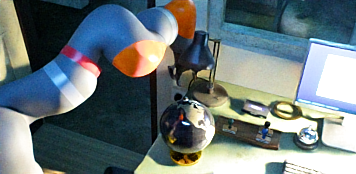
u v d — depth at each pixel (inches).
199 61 52.31
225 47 68.87
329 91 57.21
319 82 57.00
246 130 62.39
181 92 77.76
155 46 41.22
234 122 63.84
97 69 39.72
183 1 52.64
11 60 85.96
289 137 61.63
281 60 66.03
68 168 92.81
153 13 45.96
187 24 53.22
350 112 57.84
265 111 65.60
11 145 35.83
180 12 52.21
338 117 65.79
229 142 60.41
